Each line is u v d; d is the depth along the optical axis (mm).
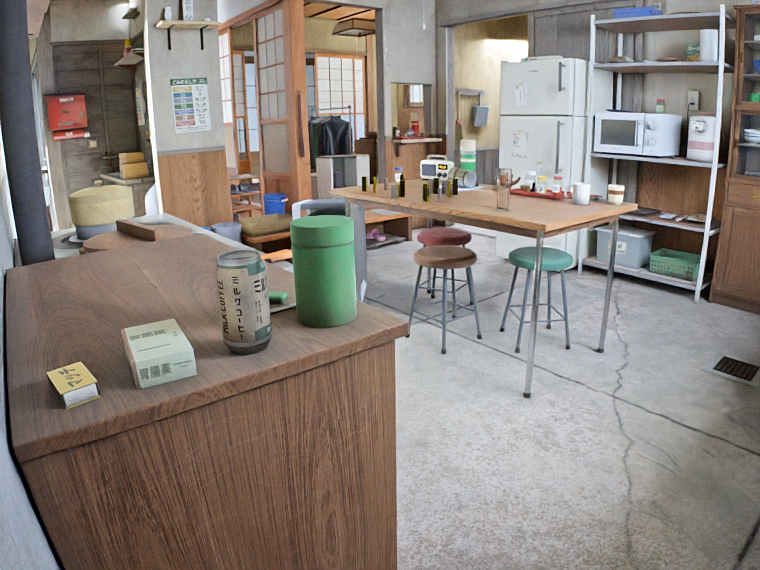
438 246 2476
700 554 1110
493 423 1778
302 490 579
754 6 2238
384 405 632
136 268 869
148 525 461
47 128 4296
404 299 3064
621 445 1600
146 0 3031
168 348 474
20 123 1317
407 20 4394
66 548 410
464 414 1843
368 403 614
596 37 3398
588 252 3608
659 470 1455
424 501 1406
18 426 385
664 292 3053
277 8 3871
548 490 1420
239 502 526
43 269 883
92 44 4367
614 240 2119
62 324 614
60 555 407
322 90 7095
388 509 687
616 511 1307
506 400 1925
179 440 466
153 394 447
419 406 1907
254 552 554
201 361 514
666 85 3118
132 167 3798
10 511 278
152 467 453
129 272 845
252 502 537
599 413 1798
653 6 2946
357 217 2818
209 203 3674
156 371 460
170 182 3454
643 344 2343
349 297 601
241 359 518
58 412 411
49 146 4348
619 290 3118
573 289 3162
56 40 4138
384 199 2288
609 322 2625
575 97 3096
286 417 541
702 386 1922
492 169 5567
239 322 511
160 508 467
